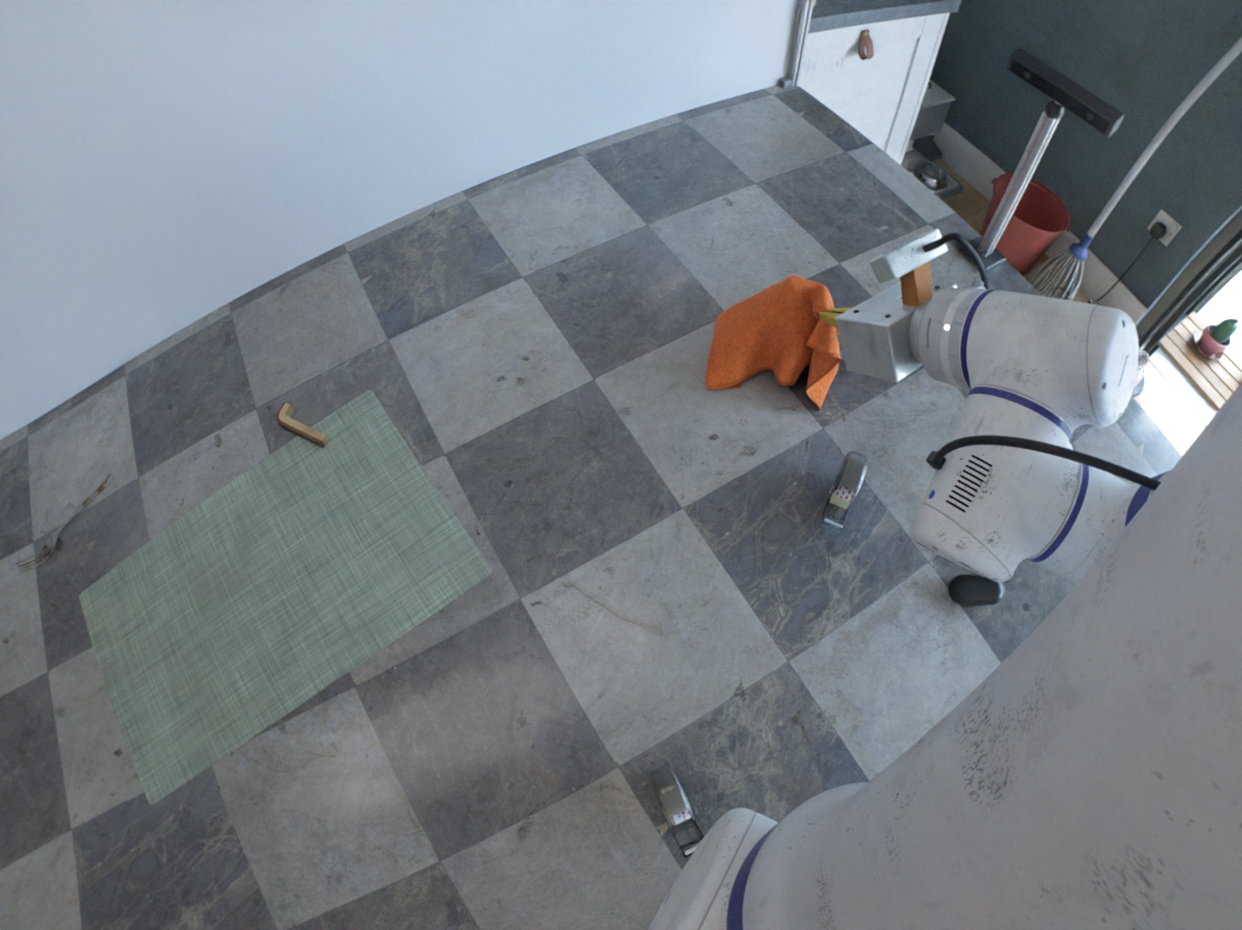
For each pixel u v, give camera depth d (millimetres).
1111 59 1518
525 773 642
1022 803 150
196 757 630
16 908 549
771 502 781
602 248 974
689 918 335
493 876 590
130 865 568
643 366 872
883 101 1542
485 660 697
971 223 2168
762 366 850
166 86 634
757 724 663
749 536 762
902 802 213
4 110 560
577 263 960
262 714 659
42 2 519
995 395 498
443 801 626
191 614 711
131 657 681
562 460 809
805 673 688
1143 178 1614
